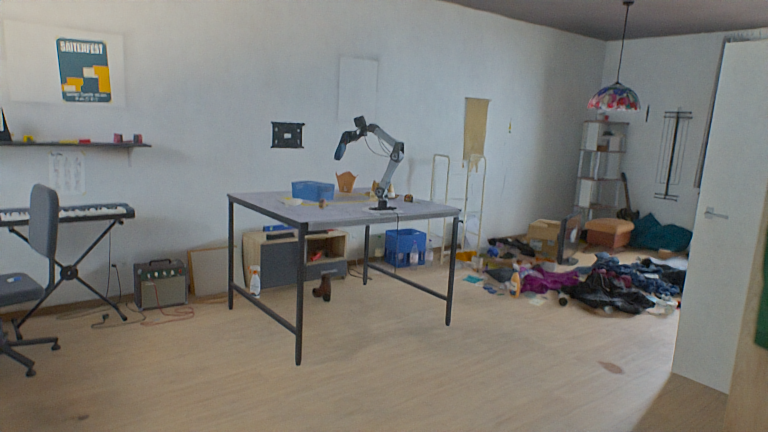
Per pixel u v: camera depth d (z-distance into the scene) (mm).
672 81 6987
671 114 7024
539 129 7013
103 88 3783
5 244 3594
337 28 4864
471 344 3681
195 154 4264
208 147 4318
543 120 7032
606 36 7241
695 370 3319
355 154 5237
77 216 3503
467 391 3041
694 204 6887
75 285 3897
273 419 2663
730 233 3111
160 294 3990
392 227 5711
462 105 6043
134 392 2848
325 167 5047
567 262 5995
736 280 3104
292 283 4588
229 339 3551
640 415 2900
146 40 3900
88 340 3435
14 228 3608
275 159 4708
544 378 3251
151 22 3900
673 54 6956
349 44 4972
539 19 6300
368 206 3712
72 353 3251
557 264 5939
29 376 2952
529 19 6329
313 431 2581
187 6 4033
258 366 3200
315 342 3574
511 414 2829
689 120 6862
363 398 2903
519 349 3645
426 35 5532
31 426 2520
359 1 4958
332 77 4921
